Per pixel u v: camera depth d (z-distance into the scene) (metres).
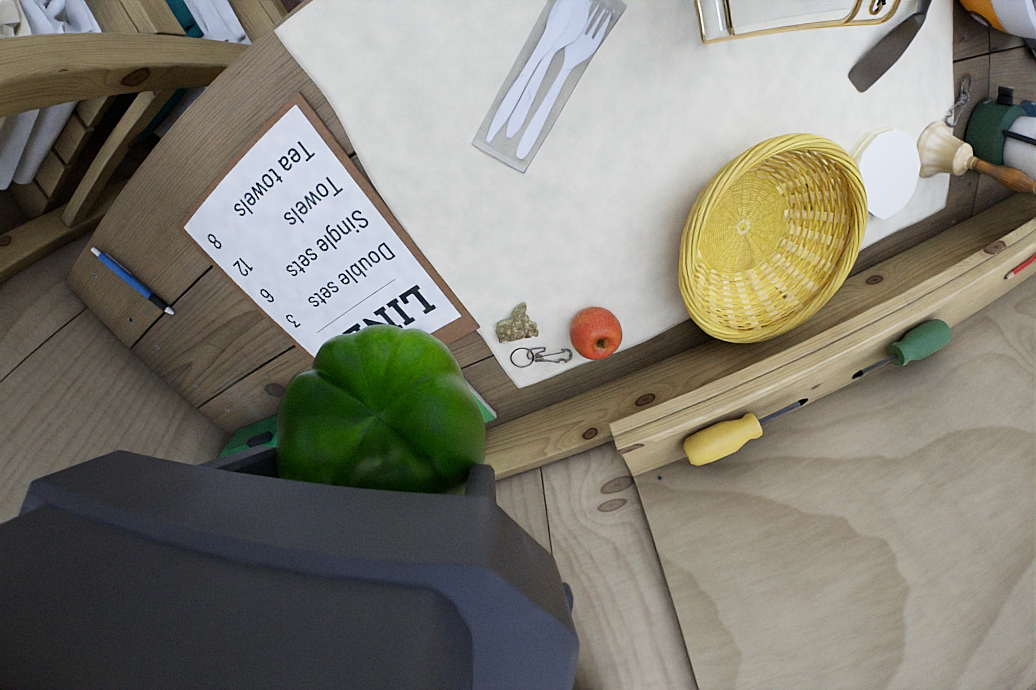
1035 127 0.210
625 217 0.378
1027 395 0.219
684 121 0.318
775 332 0.393
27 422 0.242
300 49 0.246
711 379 0.446
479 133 0.314
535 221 0.373
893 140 0.306
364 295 0.401
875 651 0.181
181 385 0.459
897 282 0.397
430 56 0.268
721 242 0.401
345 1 0.229
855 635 0.198
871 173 0.332
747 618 0.251
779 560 0.272
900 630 0.180
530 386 0.518
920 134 0.317
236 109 0.266
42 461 0.247
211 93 0.251
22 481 0.215
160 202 0.301
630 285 0.430
